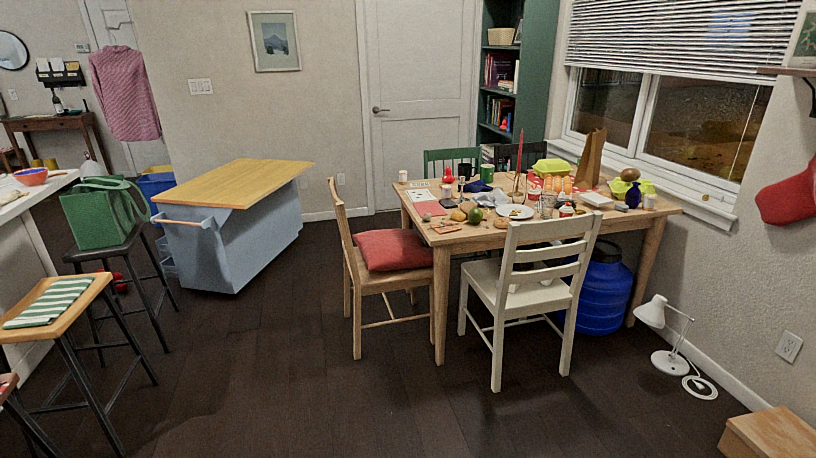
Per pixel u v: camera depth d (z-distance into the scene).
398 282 2.000
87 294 1.583
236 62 3.091
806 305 1.546
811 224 1.499
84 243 1.893
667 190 2.083
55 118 4.383
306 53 3.183
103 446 1.685
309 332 2.334
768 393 1.722
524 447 1.658
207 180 2.685
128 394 1.936
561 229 1.597
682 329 2.120
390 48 3.383
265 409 1.849
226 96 3.169
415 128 3.715
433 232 1.783
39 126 4.390
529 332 2.304
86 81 4.581
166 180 3.508
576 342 2.222
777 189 1.558
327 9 3.094
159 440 1.709
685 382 1.945
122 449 1.640
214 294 2.698
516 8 3.297
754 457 1.484
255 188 2.519
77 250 1.913
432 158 2.605
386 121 3.624
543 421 1.769
